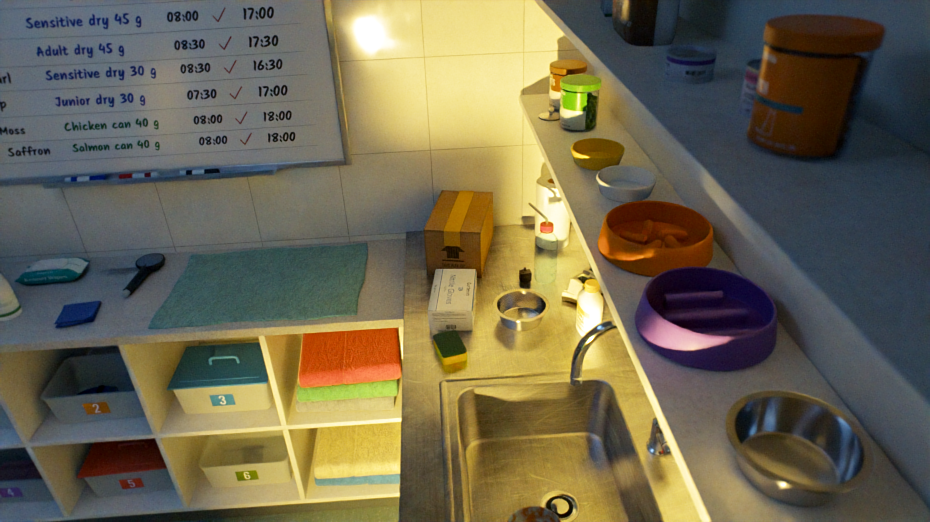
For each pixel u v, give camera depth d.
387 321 1.868
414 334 1.755
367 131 2.067
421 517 1.257
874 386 0.776
